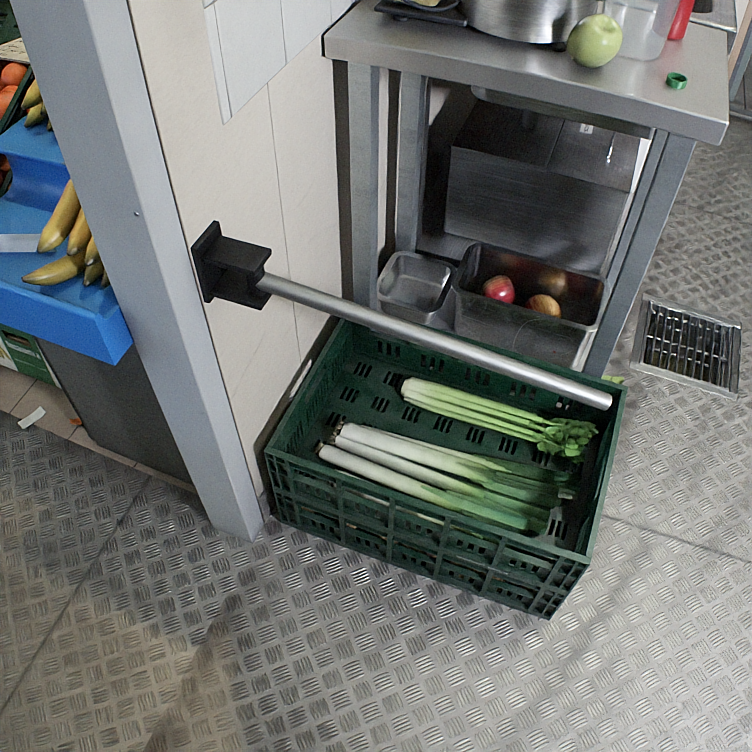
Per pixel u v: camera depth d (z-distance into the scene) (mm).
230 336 1022
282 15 853
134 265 810
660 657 1258
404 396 1444
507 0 899
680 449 1563
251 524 1377
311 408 1371
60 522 1450
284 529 1446
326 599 1349
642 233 1044
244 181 913
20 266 958
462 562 1254
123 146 659
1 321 983
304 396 1306
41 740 1157
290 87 949
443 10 963
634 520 1450
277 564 1396
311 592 1358
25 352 1593
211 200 847
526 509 1268
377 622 1319
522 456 1370
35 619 1309
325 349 1359
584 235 1606
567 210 1572
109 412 1390
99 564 1390
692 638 1279
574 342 1389
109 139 658
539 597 1239
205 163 806
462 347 898
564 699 1216
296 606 1340
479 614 1327
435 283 1619
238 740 1174
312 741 1175
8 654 1259
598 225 1568
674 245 2023
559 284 1478
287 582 1372
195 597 1349
